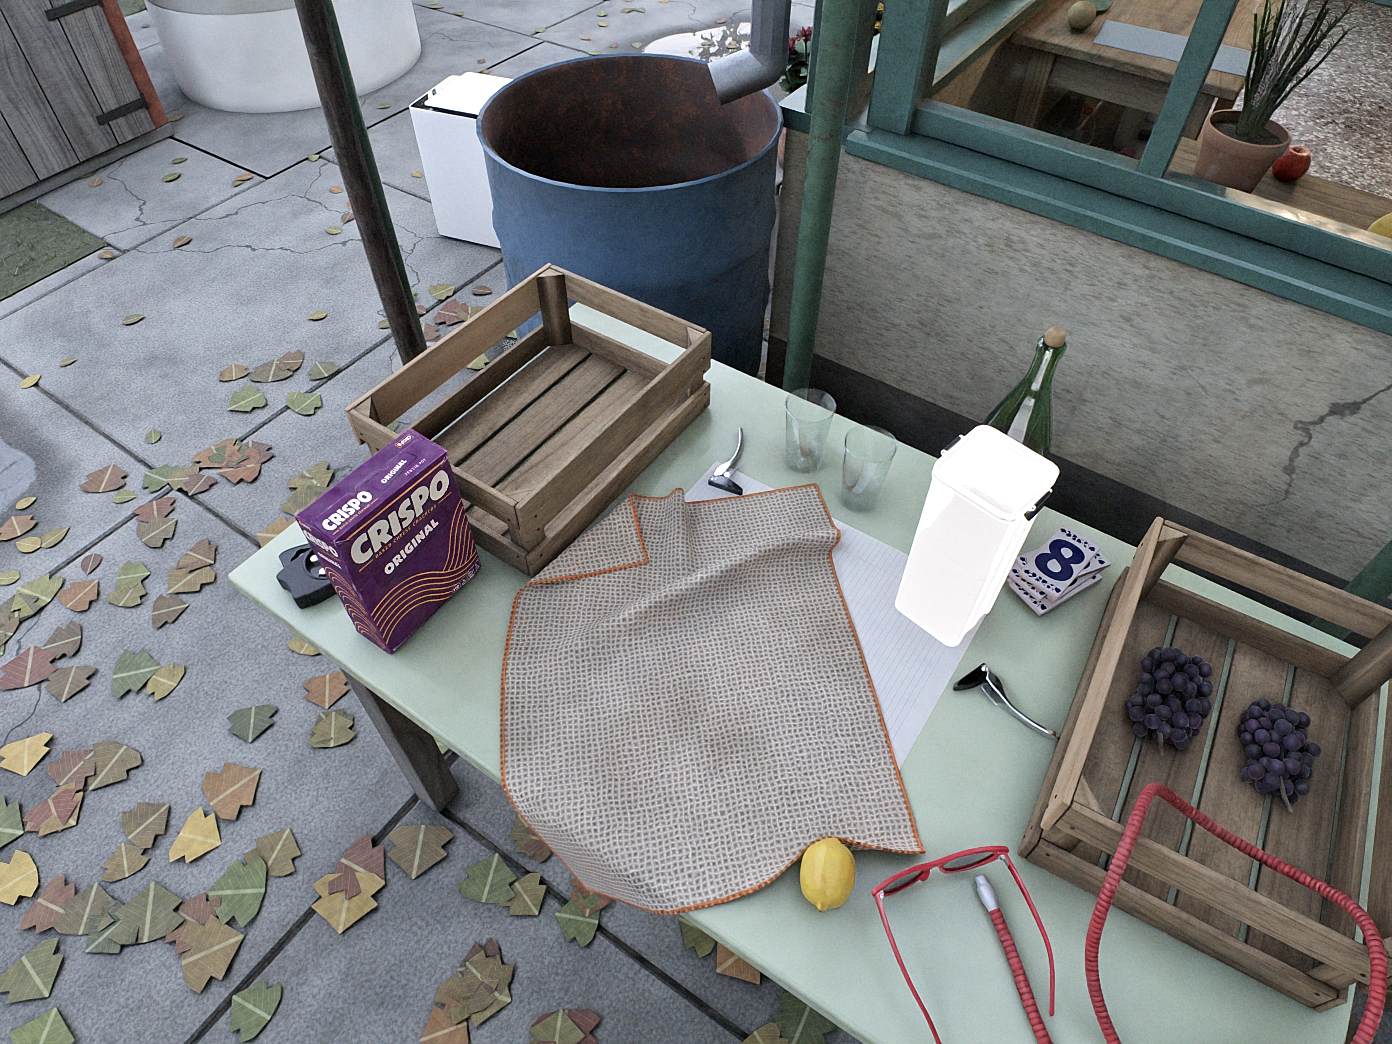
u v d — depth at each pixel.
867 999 0.784
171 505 2.143
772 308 2.062
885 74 1.573
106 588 1.975
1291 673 1.011
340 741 1.732
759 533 1.140
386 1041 1.391
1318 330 1.397
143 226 2.990
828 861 0.815
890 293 1.842
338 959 1.471
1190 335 1.528
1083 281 1.580
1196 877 0.730
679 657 1.017
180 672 1.829
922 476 1.214
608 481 1.136
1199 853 0.864
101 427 2.326
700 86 1.815
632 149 1.960
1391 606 1.628
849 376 2.061
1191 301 1.489
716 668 1.007
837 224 1.807
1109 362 1.653
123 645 1.875
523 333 1.834
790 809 0.899
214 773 1.679
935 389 1.938
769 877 0.845
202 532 2.088
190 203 3.090
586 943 1.491
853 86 1.623
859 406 2.104
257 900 1.527
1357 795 0.872
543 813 0.900
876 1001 0.783
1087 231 1.487
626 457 1.221
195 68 3.477
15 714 1.761
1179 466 1.707
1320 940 0.697
